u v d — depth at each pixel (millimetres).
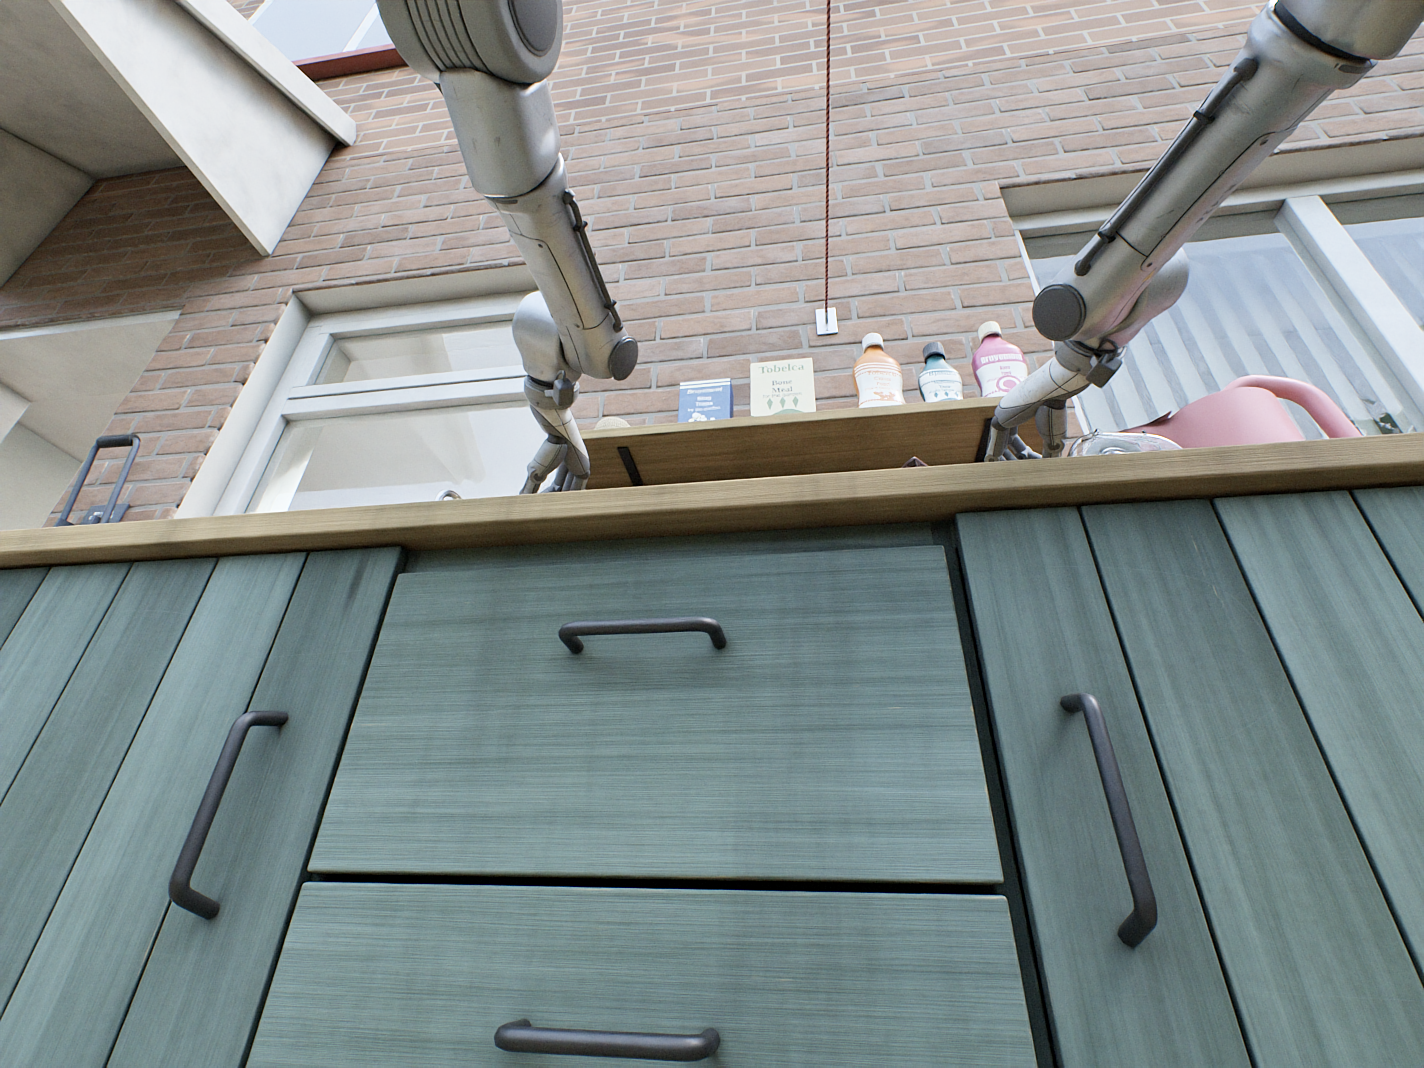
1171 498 548
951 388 1192
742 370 1450
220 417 1635
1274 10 403
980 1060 378
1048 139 1716
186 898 462
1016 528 548
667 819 471
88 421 2909
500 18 434
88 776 559
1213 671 467
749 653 526
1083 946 397
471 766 513
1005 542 542
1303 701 449
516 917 453
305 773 530
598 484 1302
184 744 561
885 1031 391
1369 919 384
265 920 476
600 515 593
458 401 1685
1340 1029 362
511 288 1858
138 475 1571
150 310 1959
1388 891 389
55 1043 455
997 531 549
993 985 394
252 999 451
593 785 491
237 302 1891
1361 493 518
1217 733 446
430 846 486
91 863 518
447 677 556
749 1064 392
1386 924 382
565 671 542
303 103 2079
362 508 639
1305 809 416
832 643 520
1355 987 370
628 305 1622
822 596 542
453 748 522
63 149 2291
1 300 2102
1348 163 1576
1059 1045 377
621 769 494
